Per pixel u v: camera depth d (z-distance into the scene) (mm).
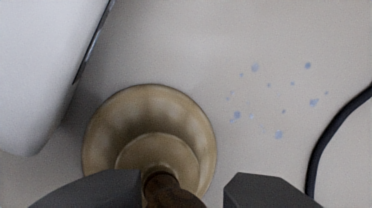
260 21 292
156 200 161
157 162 224
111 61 271
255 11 290
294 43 299
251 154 300
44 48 170
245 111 296
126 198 124
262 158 302
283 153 305
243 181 140
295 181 310
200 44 284
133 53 274
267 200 121
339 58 308
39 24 168
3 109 168
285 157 306
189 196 160
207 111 290
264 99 298
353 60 311
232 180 140
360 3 308
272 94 299
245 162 299
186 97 280
